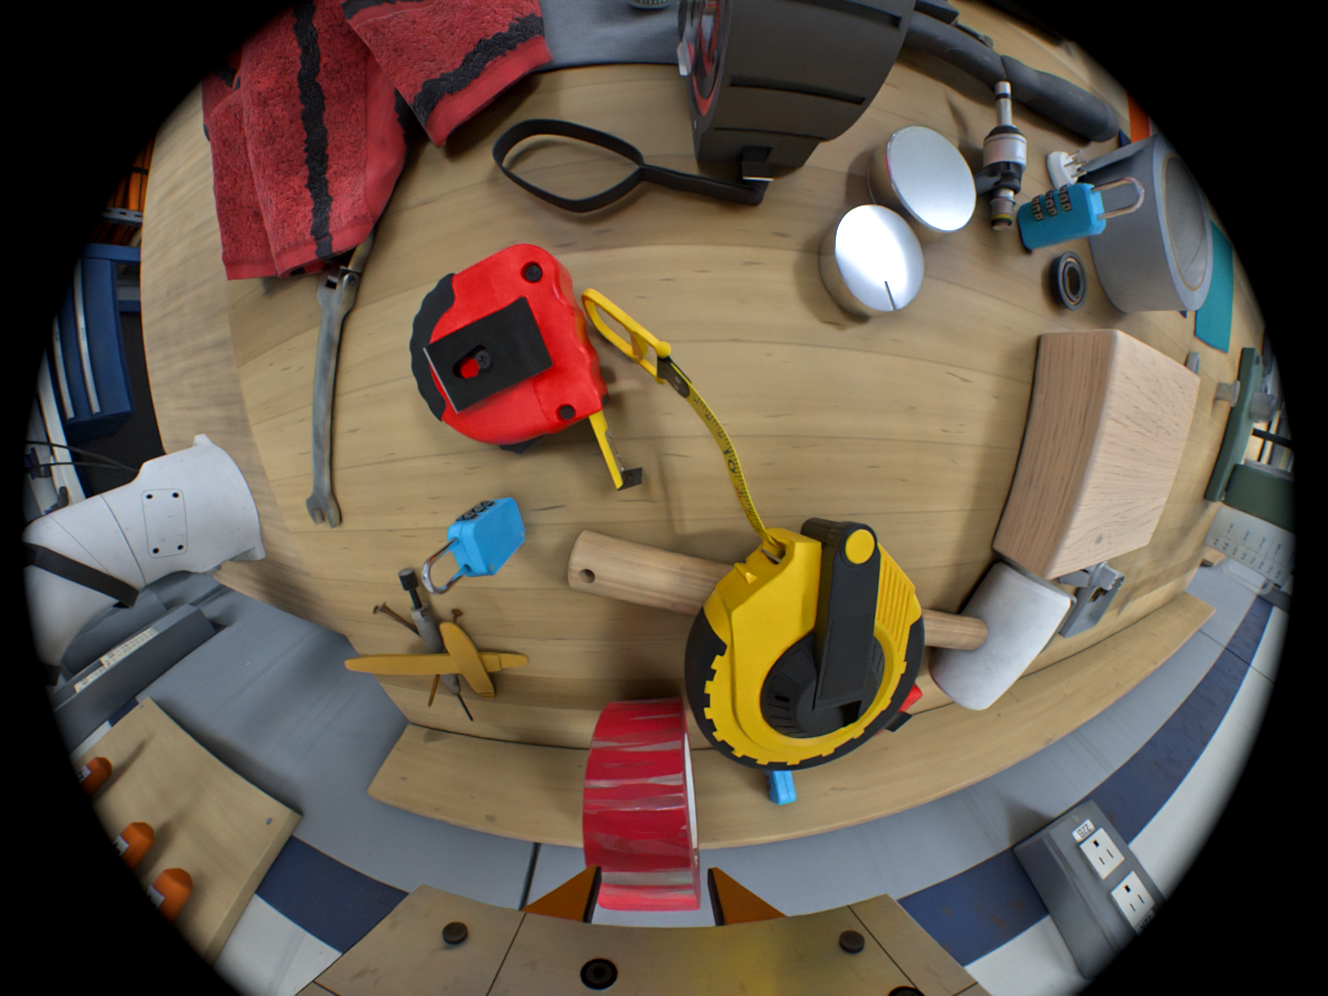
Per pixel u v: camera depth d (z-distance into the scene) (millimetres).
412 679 201
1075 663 208
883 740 208
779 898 130
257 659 284
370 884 111
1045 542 109
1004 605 129
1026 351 100
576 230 91
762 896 133
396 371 110
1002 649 126
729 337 109
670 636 171
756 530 109
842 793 176
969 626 136
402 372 111
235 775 128
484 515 111
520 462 130
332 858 117
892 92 56
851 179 78
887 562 92
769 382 116
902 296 88
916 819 156
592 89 65
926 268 91
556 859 160
